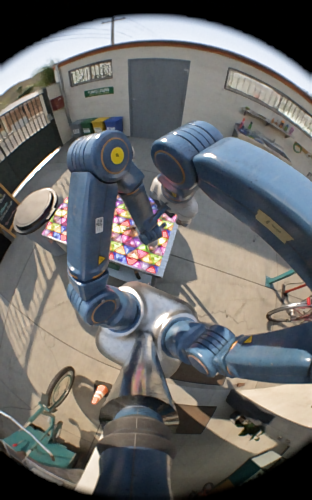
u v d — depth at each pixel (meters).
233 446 0.645
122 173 0.240
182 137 0.116
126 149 0.216
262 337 0.191
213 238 1.858
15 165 1.878
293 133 1.259
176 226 0.908
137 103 2.057
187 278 1.653
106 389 1.133
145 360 0.143
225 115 1.780
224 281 1.646
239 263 1.737
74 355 1.285
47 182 2.274
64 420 0.883
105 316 0.357
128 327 0.473
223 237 1.871
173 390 1.178
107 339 0.477
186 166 0.123
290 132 1.243
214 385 1.182
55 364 1.213
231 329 1.433
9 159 1.651
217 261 1.739
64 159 2.575
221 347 0.290
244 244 1.846
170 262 1.719
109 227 0.284
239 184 0.093
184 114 2.086
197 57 0.747
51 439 0.508
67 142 2.965
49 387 0.719
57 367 1.202
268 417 0.427
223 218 1.994
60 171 2.390
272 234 0.098
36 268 1.636
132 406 0.061
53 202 1.166
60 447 0.453
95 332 1.403
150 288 0.572
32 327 1.350
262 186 0.079
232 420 0.860
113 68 1.205
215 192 0.127
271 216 0.086
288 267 1.734
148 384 0.082
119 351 0.460
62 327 1.394
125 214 0.928
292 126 1.142
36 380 1.079
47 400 0.622
